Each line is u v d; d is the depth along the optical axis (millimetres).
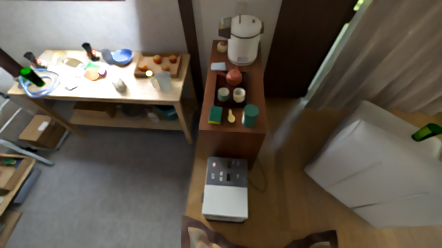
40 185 1868
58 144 2066
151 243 1578
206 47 1581
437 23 1148
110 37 1572
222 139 1109
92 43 1639
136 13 1378
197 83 1964
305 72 1713
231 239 1352
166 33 1498
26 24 1530
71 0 1329
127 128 2205
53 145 2032
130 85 1456
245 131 1014
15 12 1447
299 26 1352
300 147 1726
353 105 1879
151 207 1731
